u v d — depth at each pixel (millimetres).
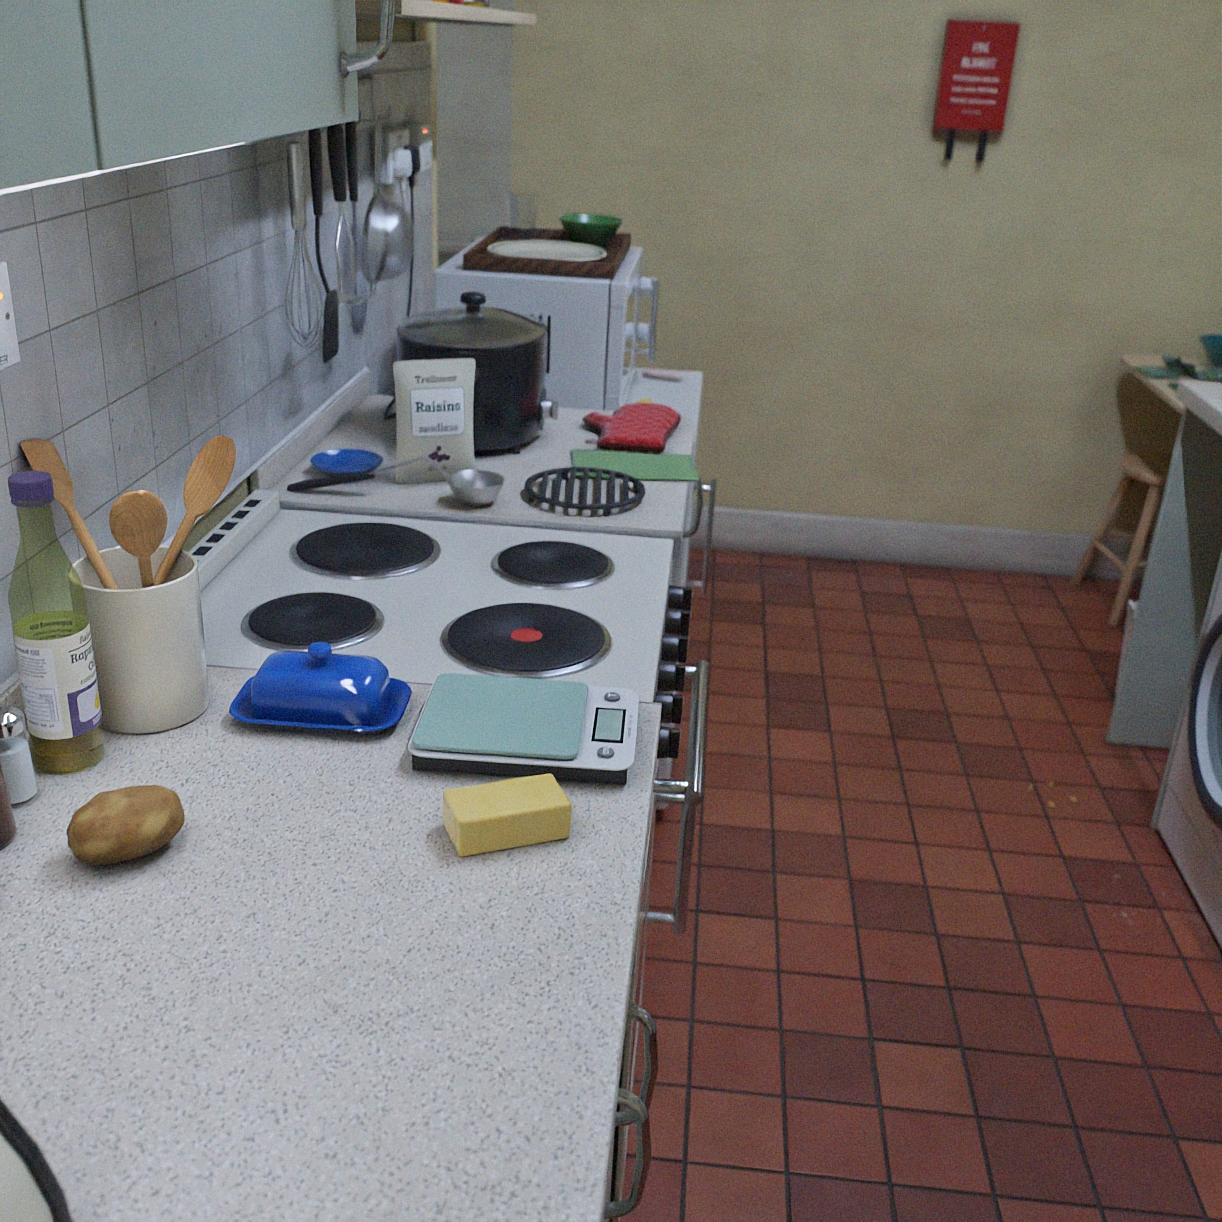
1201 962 2402
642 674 1409
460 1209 751
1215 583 2573
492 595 1587
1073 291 3820
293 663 1259
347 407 2243
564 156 3802
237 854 1059
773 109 3696
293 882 1028
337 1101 822
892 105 3662
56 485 1219
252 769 1180
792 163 3750
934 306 3875
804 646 3584
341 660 1270
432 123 2784
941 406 3995
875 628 3717
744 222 3829
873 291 3875
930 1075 2105
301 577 1611
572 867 1064
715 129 3732
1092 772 3023
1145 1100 2076
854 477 4113
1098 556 4124
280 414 1919
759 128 3720
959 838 2745
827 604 3860
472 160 3831
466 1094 832
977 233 3780
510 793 1096
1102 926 2488
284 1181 763
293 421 1982
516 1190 765
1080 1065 2142
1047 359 3907
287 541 1720
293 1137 794
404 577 1626
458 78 3742
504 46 3696
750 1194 1871
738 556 4187
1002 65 3548
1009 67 3549
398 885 1031
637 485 1931
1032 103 3626
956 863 2659
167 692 1219
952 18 3559
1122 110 3611
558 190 3843
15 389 1183
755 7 3594
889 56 3612
